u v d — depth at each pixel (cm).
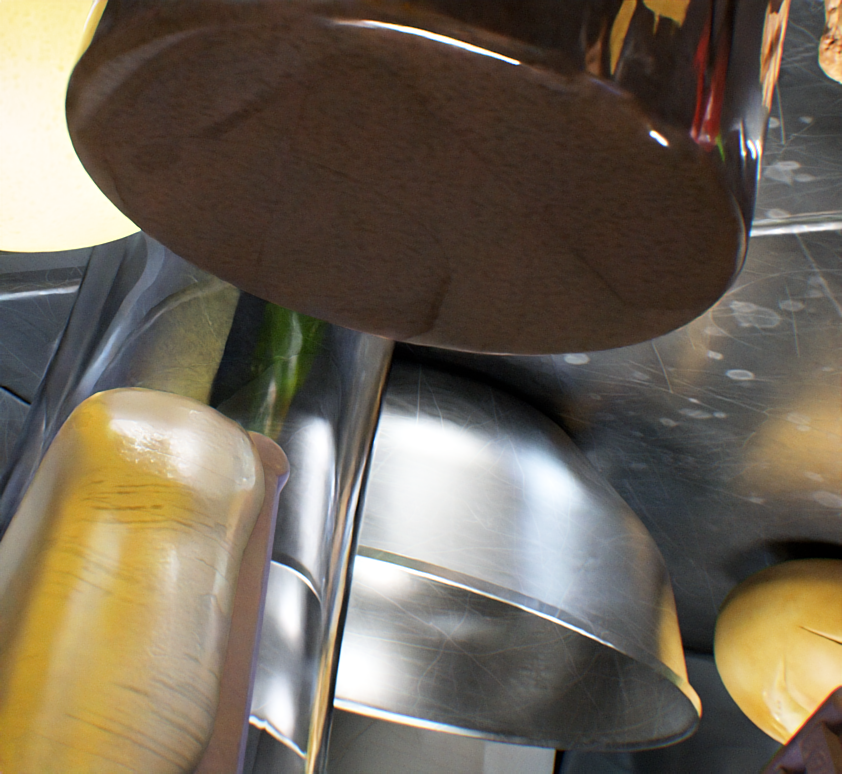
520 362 51.4
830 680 56.2
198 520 9.5
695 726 52.4
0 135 28.0
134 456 9.7
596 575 48.2
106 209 29.7
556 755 92.3
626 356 49.1
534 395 53.4
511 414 51.8
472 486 47.8
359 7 20.2
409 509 46.9
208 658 8.8
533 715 60.9
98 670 8.5
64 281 55.7
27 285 56.7
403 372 52.2
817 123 36.5
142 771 8.0
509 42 20.0
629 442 54.8
